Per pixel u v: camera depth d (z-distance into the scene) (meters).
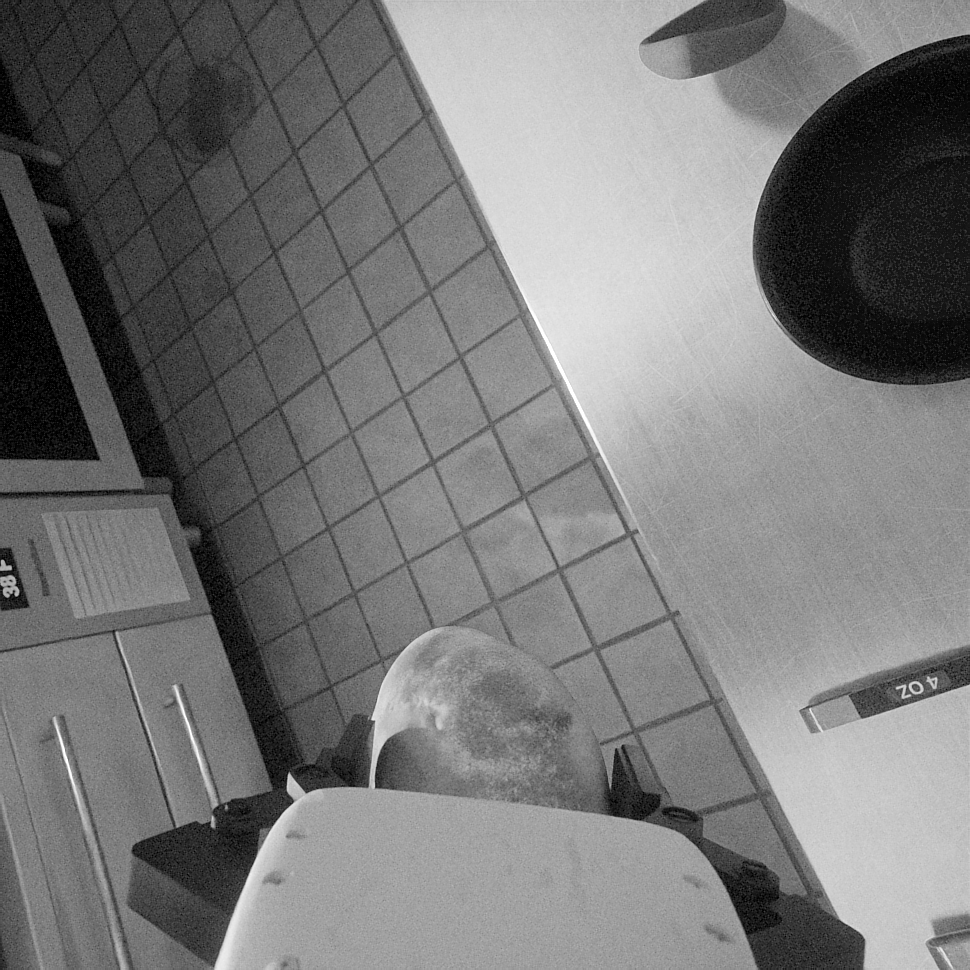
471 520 1.702
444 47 0.649
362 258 1.837
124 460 1.967
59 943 1.391
